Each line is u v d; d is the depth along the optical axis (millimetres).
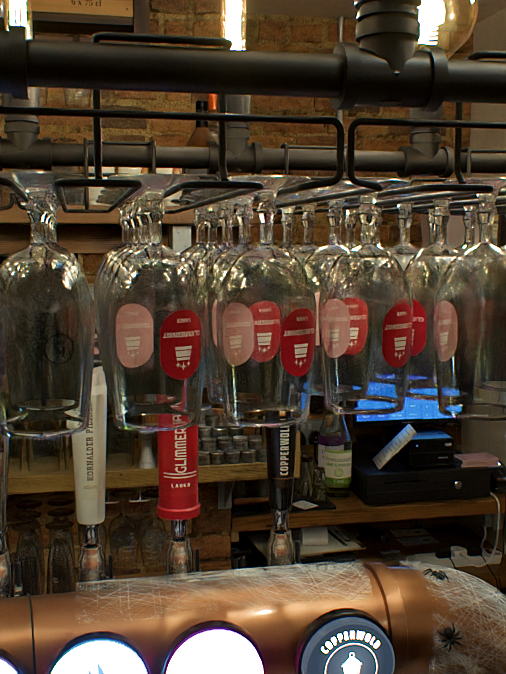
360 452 2847
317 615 832
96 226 2261
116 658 751
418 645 845
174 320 568
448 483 2629
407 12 520
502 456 2903
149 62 496
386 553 2851
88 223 2064
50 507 2350
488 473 2654
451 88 538
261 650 812
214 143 1037
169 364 571
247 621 818
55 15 2090
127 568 2421
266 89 517
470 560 2775
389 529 3190
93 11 2106
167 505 1014
